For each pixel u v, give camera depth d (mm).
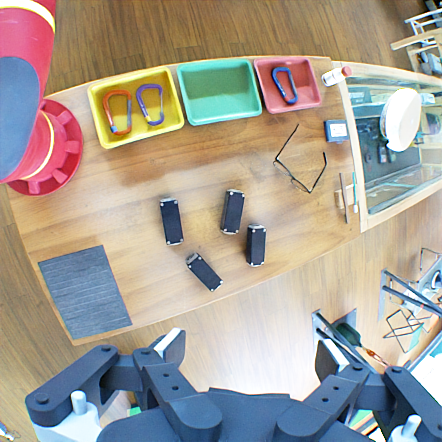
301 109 591
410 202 804
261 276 632
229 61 495
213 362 1728
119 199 498
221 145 545
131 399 1578
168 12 1227
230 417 61
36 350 1306
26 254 1222
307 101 590
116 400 1542
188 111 489
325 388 67
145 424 54
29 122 176
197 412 54
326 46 1590
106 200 490
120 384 93
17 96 142
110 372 92
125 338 1490
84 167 465
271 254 630
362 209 714
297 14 1474
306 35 1525
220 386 1797
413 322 2715
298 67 567
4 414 1234
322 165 637
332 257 1904
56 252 472
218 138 540
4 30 104
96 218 489
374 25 1721
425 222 2357
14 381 1263
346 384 68
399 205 780
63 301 487
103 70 1194
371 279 2137
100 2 1083
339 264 1945
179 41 1288
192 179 538
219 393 75
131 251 523
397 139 613
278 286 1779
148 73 454
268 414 63
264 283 1735
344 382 70
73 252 484
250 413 63
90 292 505
